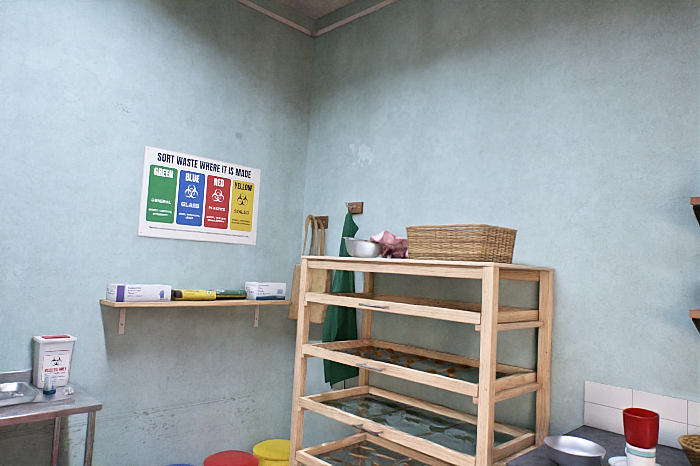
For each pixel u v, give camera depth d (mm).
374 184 2516
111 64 2155
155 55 2292
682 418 1511
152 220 2269
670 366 1552
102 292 2119
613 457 1361
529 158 1941
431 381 1641
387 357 2092
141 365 2232
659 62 1648
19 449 1904
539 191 1901
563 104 1864
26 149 1930
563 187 1837
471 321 1556
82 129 2071
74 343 2041
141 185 2238
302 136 2899
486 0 2143
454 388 1578
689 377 1514
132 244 2210
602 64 1777
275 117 2765
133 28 2223
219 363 2505
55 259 1996
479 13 2162
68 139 2034
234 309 2569
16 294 1902
